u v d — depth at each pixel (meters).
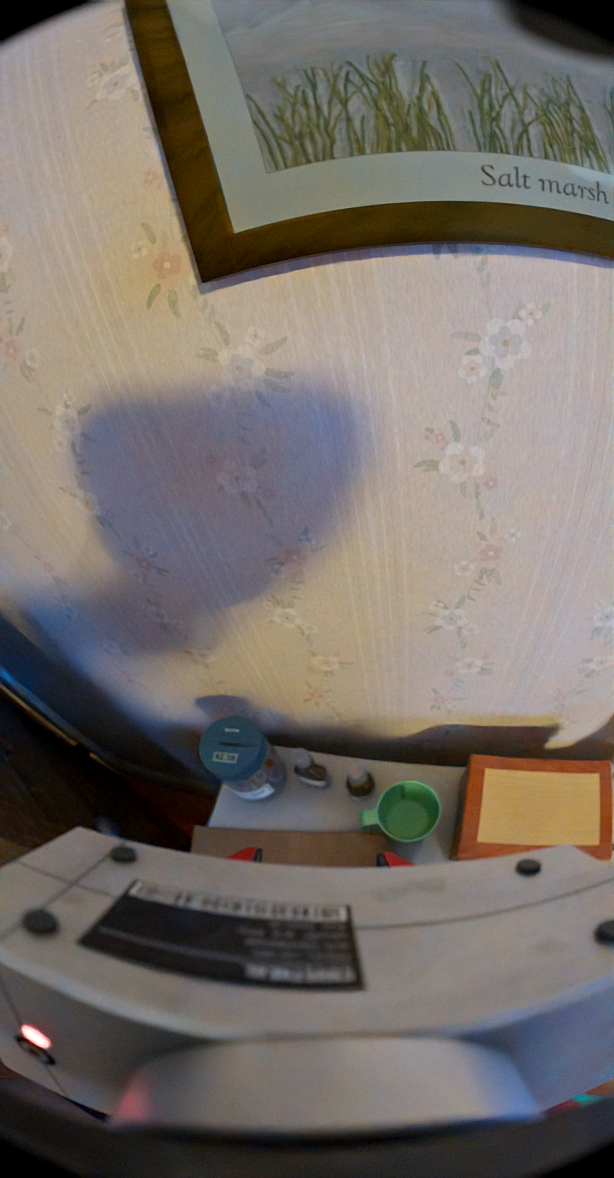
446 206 0.124
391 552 0.332
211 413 0.264
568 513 0.263
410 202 0.128
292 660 0.490
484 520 0.288
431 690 0.487
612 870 0.052
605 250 0.109
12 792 0.417
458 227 0.129
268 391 0.245
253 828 0.551
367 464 0.275
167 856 0.070
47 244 0.161
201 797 1.343
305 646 0.462
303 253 0.158
